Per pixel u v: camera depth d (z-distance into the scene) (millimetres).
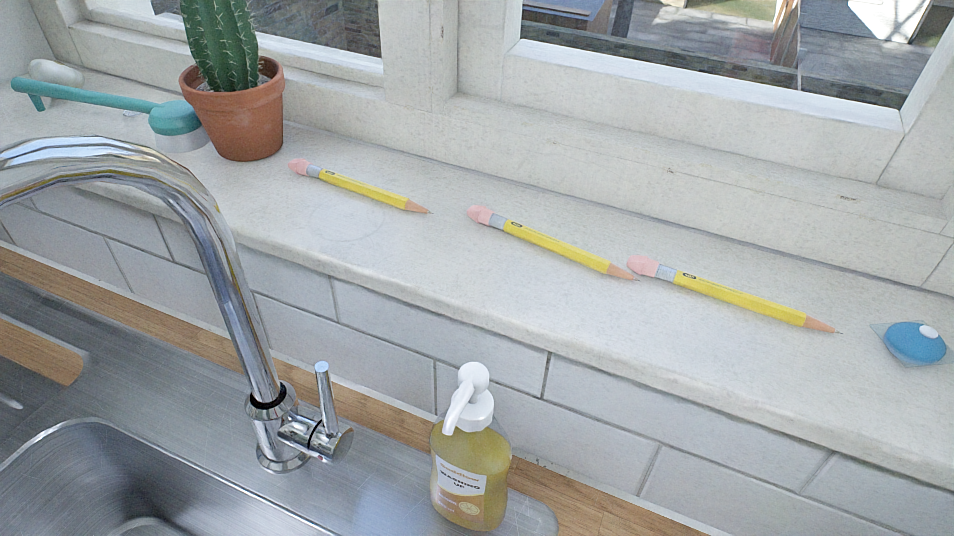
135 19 644
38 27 679
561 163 504
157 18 687
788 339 398
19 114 600
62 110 610
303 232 469
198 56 485
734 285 438
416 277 433
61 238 659
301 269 502
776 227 459
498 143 518
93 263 665
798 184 434
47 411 550
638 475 485
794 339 398
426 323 476
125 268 640
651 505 499
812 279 446
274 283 533
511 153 519
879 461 344
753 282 441
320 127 594
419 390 544
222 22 469
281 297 543
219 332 633
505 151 520
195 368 593
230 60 486
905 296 435
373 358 543
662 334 398
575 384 446
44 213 638
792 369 378
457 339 472
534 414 492
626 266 451
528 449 530
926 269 431
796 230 454
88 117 601
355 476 511
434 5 462
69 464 565
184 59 614
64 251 678
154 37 641
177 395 569
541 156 508
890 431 345
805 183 436
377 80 559
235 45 485
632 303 420
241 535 568
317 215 487
